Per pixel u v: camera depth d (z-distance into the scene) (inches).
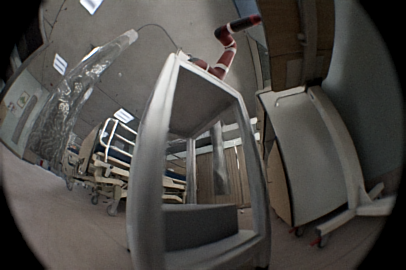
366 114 6.15
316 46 9.08
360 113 7.87
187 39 69.92
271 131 31.00
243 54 80.41
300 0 4.47
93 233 11.44
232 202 80.98
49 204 9.15
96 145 37.55
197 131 27.14
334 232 5.10
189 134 30.00
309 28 7.20
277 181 22.48
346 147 7.83
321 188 11.85
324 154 13.90
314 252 4.50
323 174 12.65
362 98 6.47
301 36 9.11
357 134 9.51
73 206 20.81
